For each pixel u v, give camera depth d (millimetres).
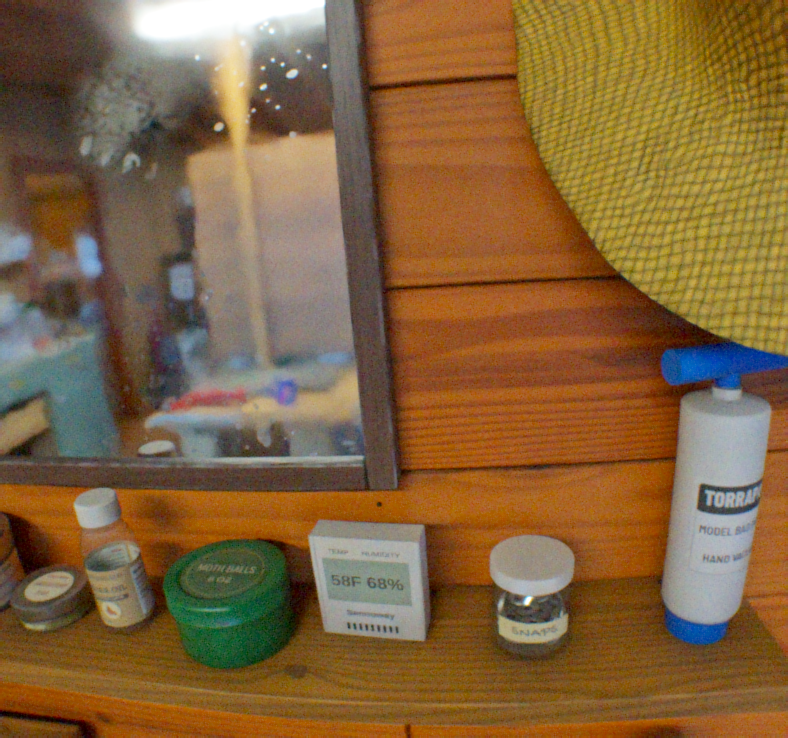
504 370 397
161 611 427
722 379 312
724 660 325
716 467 307
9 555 440
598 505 416
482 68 347
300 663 367
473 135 359
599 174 284
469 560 440
